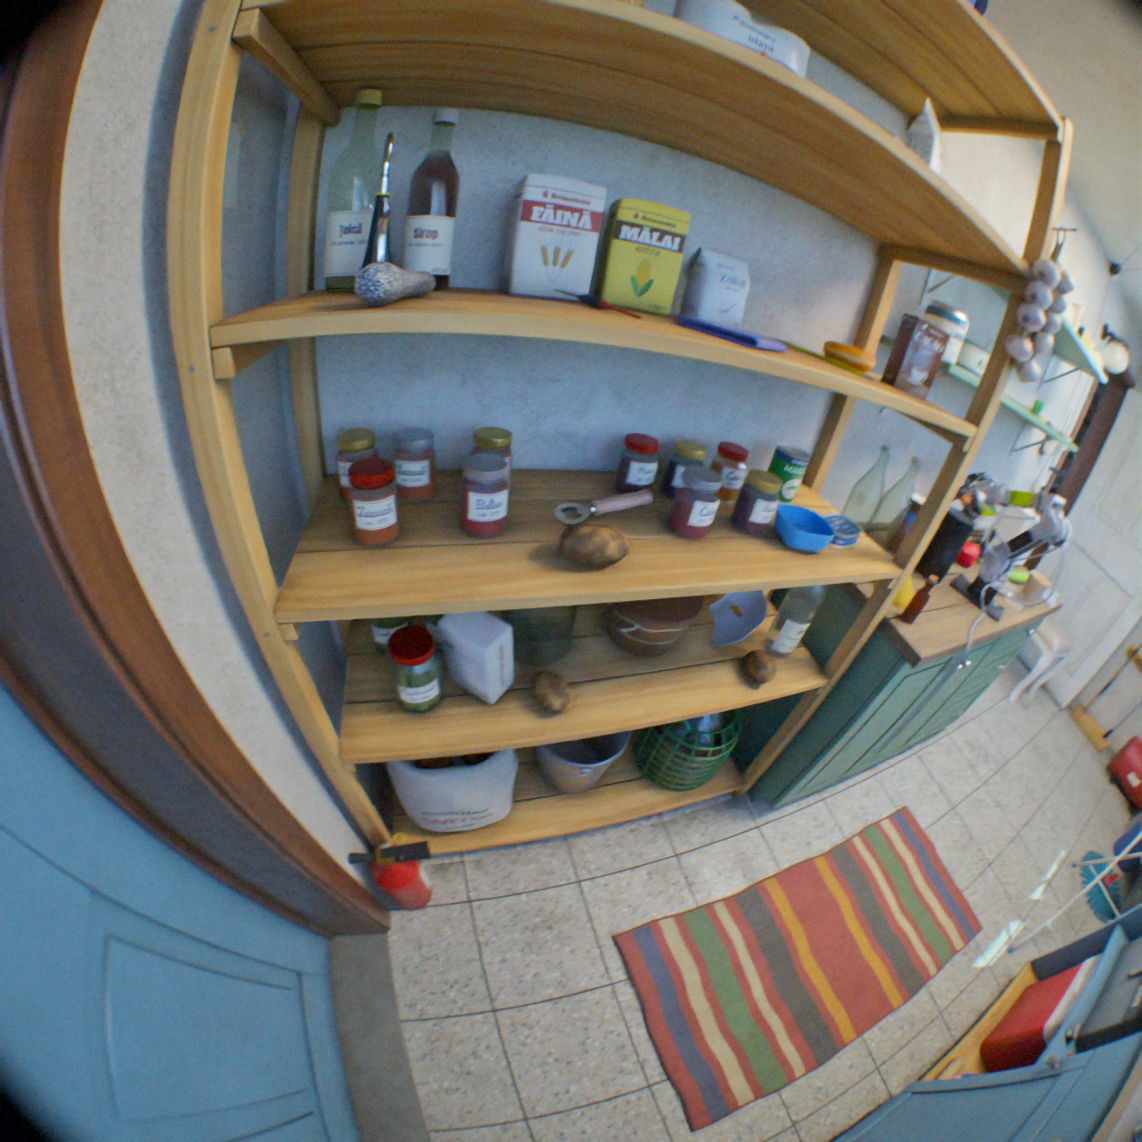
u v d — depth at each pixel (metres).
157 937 0.259
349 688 0.739
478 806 0.931
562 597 0.549
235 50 0.107
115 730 0.234
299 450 0.614
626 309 0.570
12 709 0.157
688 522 0.679
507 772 0.948
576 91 0.336
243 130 0.239
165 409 0.273
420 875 0.838
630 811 1.170
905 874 1.130
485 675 0.715
